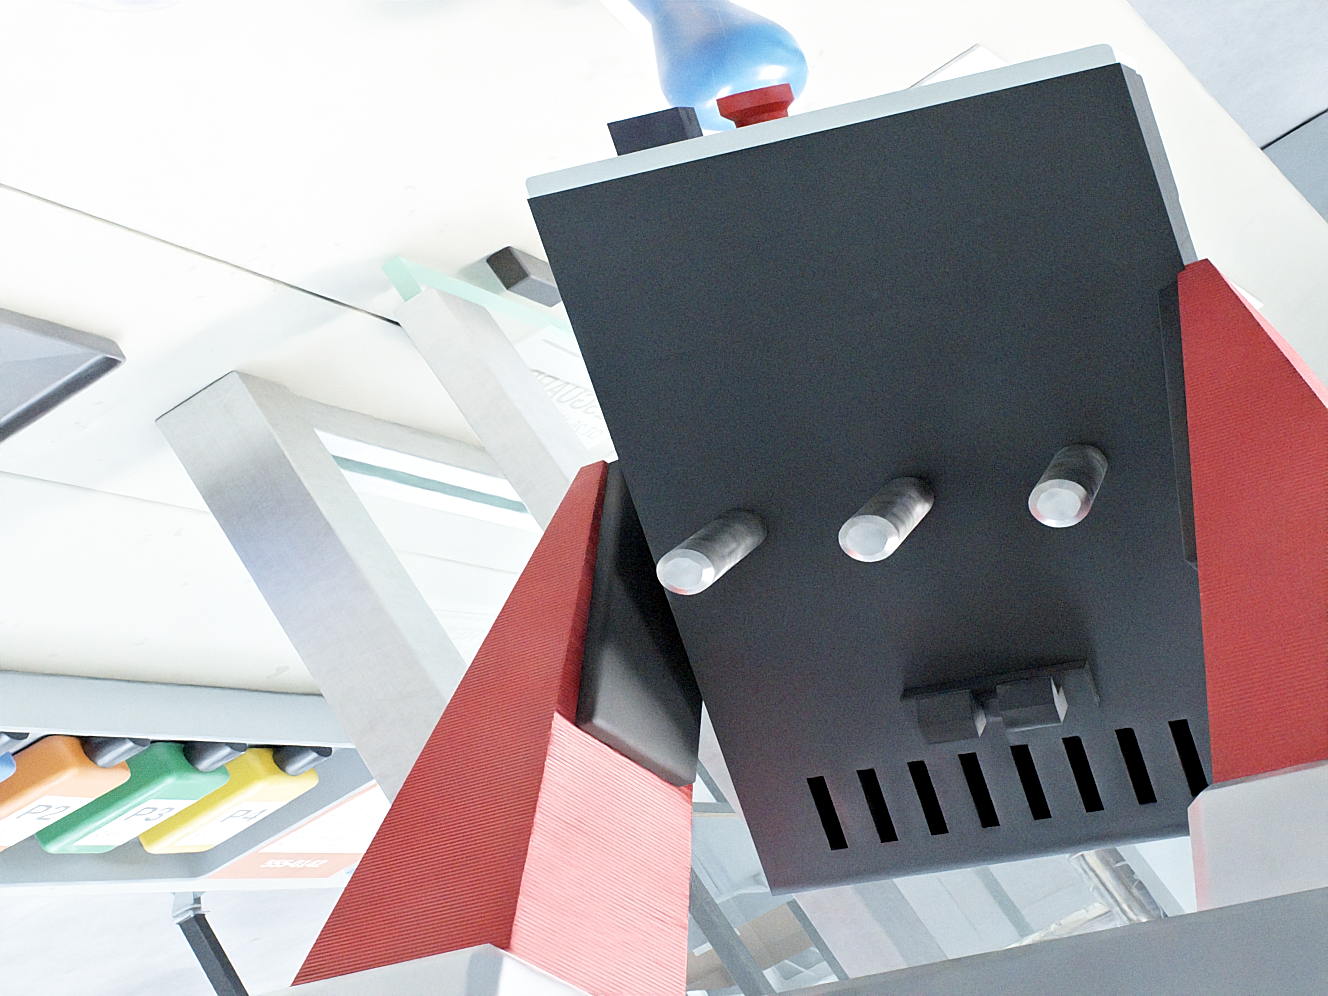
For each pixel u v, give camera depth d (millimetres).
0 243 561
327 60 548
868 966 544
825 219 182
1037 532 183
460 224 645
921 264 181
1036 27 678
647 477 190
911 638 187
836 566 188
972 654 187
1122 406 180
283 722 910
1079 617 184
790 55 509
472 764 183
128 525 734
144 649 832
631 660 190
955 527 185
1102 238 178
